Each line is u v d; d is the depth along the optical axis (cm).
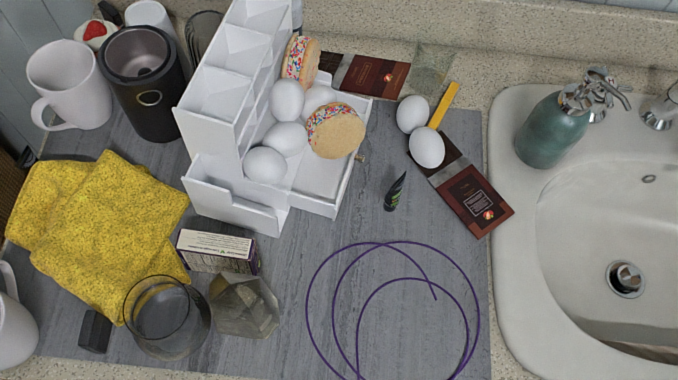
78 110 65.9
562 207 82.3
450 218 69.3
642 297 79.7
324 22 80.0
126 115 68.2
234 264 59.7
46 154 70.2
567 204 82.1
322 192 68.4
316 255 66.2
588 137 74.9
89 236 61.5
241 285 49.8
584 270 81.0
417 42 82.3
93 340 55.8
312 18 79.5
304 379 59.7
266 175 60.4
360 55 77.3
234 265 60.1
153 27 63.3
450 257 67.0
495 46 81.3
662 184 78.5
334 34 82.1
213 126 53.4
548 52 81.4
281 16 60.1
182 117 53.7
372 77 74.9
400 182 63.0
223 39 59.2
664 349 67.5
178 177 69.8
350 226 68.1
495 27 77.7
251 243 58.8
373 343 61.9
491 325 63.9
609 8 74.0
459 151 72.0
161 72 60.5
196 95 56.3
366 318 63.1
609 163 74.6
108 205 64.0
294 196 65.1
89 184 63.5
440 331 62.9
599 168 75.5
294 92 62.2
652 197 81.1
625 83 81.1
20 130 123.3
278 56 62.8
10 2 85.0
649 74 82.1
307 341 61.6
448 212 69.7
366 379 60.1
